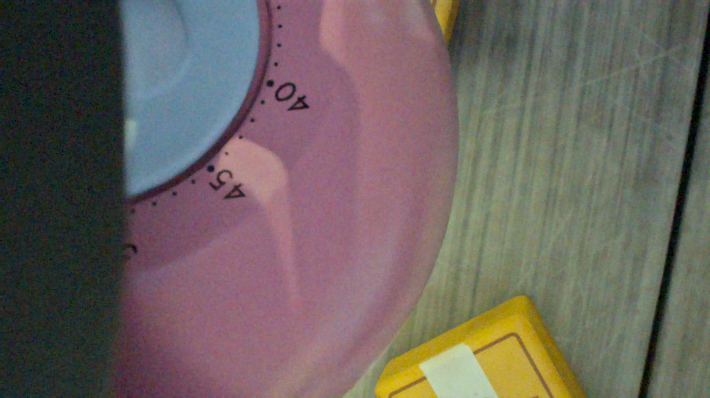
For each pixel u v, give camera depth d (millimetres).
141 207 137
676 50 393
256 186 138
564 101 402
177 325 138
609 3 394
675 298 407
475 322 408
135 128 140
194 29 144
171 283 136
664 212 403
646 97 398
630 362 414
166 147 139
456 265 418
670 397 413
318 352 151
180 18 138
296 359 149
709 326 407
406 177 151
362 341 157
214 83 142
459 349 394
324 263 144
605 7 395
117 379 141
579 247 410
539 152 407
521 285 415
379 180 147
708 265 404
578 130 403
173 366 141
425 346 415
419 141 153
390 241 151
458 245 417
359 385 431
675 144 399
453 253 417
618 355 414
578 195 407
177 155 139
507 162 409
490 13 401
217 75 142
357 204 145
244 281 139
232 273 138
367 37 147
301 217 140
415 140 152
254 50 143
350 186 144
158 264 135
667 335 410
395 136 149
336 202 143
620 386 416
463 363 394
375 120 146
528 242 413
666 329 410
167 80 141
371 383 430
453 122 164
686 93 395
